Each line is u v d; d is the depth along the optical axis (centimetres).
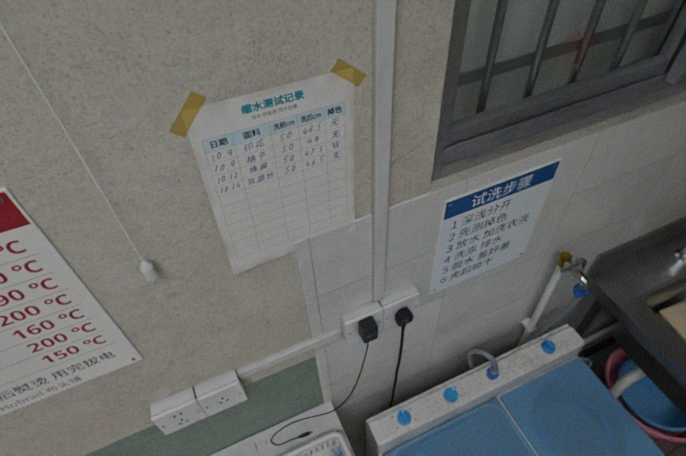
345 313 96.7
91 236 58.9
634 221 129.4
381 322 100.6
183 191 60.1
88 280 63.6
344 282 89.6
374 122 64.4
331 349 106.4
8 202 50.9
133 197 57.6
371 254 87.0
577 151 92.3
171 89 50.3
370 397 137.7
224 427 112.0
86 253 60.4
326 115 61.2
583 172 99.0
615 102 93.9
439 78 65.0
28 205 52.6
